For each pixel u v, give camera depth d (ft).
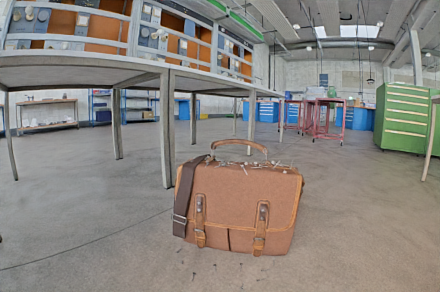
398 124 6.102
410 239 1.388
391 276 0.998
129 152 6.072
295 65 60.480
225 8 5.823
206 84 5.403
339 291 1.082
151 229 2.120
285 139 9.804
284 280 1.360
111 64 2.182
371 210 2.358
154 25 4.305
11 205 1.608
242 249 1.709
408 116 5.710
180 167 1.782
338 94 52.889
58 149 5.771
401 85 5.724
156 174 4.147
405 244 1.347
